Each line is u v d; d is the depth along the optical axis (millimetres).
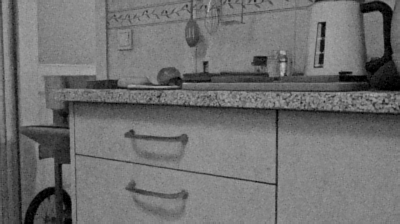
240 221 847
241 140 835
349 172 714
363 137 697
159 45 1708
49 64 2650
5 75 2462
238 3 1482
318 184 747
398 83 803
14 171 2545
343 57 988
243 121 829
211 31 1486
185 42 1630
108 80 1192
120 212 1052
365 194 701
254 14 1450
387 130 675
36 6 2564
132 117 1008
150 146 979
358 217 710
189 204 922
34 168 2596
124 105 1021
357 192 708
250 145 823
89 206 1121
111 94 987
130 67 1811
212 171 880
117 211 1058
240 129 834
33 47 2556
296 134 766
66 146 2084
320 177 744
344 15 991
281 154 786
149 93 917
